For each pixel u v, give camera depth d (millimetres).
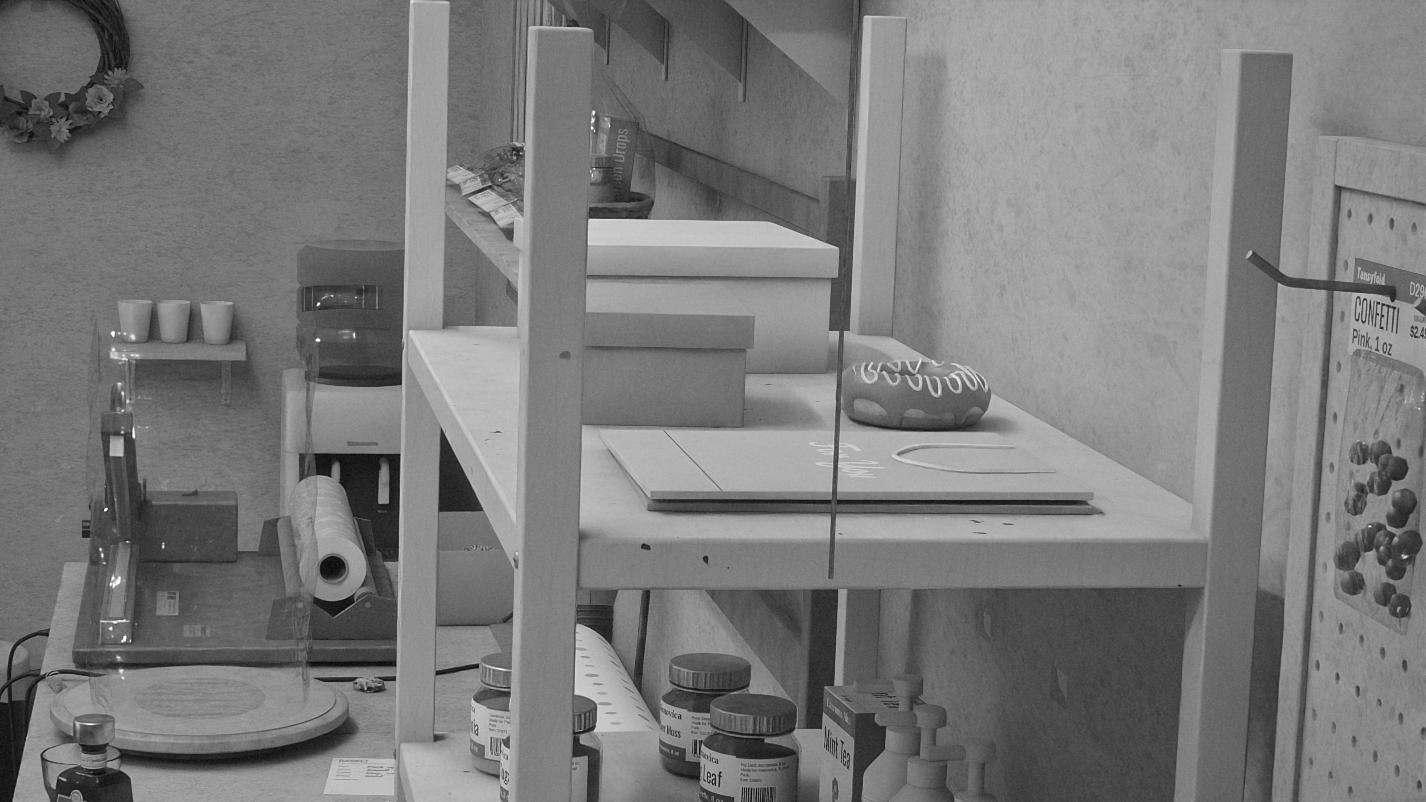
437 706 3568
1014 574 1496
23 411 5961
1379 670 1350
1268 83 1477
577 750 2121
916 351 2366
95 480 6010
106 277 5949
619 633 3998
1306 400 1431
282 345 6037
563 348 1432
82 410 5983
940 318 2290
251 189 5974
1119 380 1845
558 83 1411
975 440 1727
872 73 2286
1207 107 1689
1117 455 1848
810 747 2332
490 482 1616
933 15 2320
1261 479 1510
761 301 2065
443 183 2238
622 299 1868
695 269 2046
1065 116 1965
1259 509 1513
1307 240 1535
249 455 6060
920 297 2354
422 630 2291
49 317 5941
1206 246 1689
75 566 4301
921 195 2354
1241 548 1515
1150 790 1779
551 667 1457
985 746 1741
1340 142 1392
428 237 2242
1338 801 1397
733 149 3180
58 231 5917
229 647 3713
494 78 5747
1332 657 1406
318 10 5942
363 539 4305
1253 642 1525
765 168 3000
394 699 3595
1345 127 1485
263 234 5993
